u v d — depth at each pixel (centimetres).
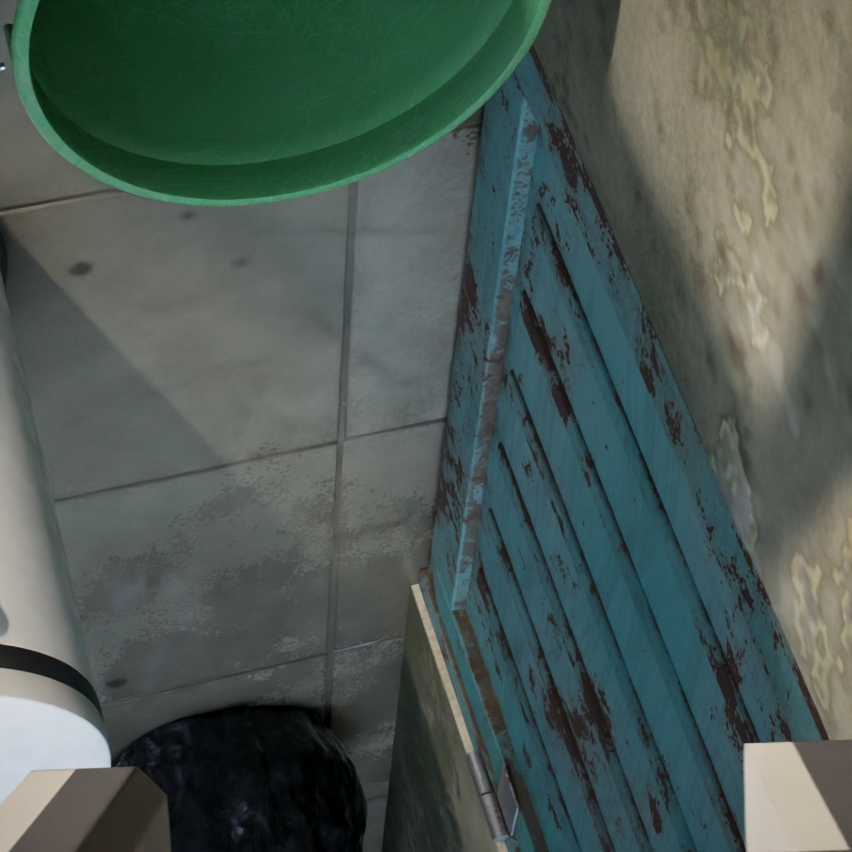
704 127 119.9
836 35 101.3
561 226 158.6
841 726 118.7
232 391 190.2
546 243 161.7
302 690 240.2
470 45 127.1
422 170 173.0
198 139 128.7
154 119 127.8
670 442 140.3
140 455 194.2
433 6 129.3
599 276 152.3
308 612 226.2
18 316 173.6
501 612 202.1
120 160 124.3
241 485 202.9
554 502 174.6
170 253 172.5
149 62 129.8
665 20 122.2
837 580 114.6
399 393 197.8
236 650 228.5
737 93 114.0
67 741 137.5
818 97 104.6
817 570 117.0
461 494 201.4
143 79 128.9
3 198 161.9
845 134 102.6
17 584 138.2
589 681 176.9
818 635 118.9
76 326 176.7
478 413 188.7
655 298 133.7
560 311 163.3
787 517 120.0
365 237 177.9
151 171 125.6
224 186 127.7
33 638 136.5
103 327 177.8
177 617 219.4
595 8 133.0
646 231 132.8
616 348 152.0
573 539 171.9
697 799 155.5
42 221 165.2
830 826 12.9
